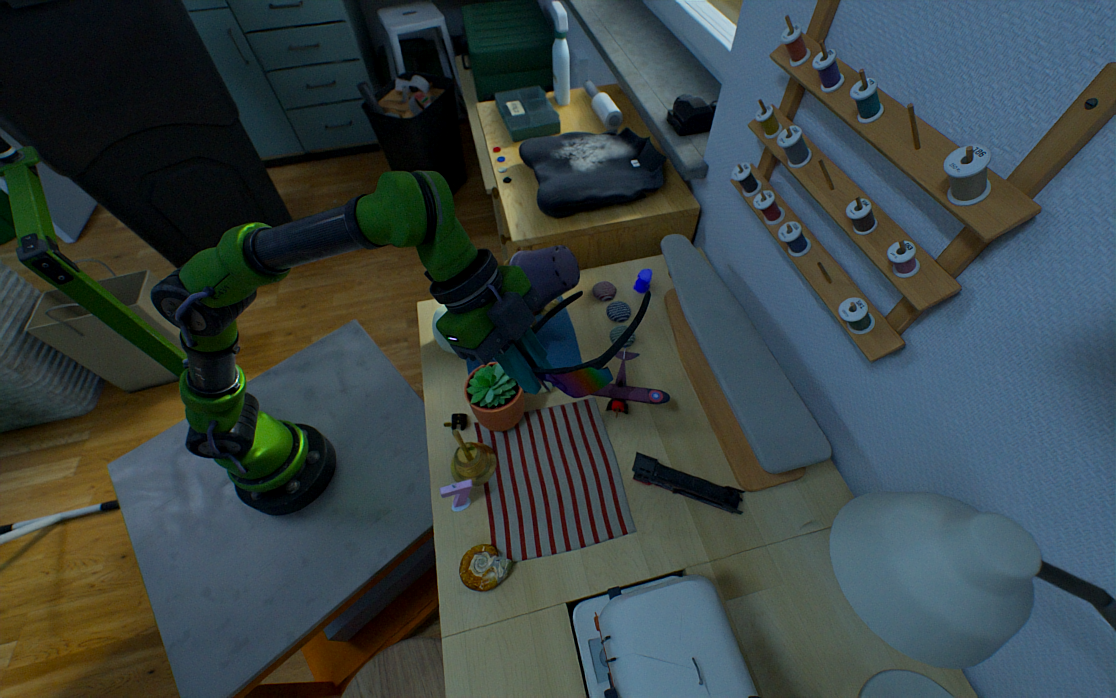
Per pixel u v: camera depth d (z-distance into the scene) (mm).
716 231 981
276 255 430
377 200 381
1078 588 238
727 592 634
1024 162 399
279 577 791
